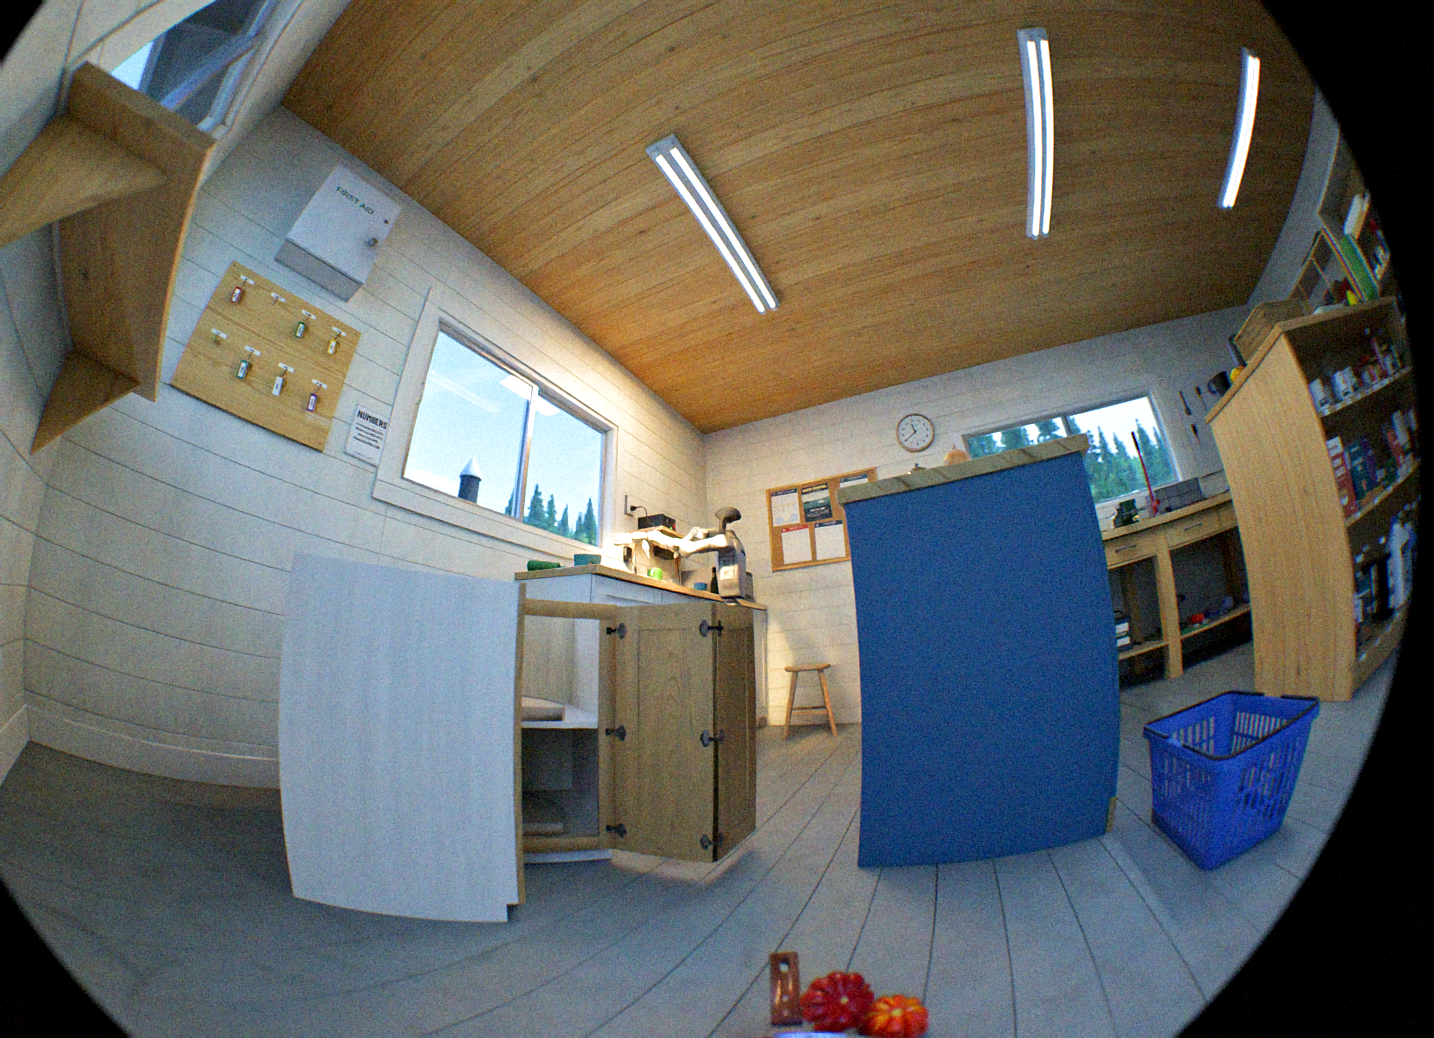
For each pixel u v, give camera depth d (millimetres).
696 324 2798
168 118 214
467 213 1945
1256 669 497
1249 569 632
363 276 1411
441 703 699
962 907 459
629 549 2757
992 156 1453
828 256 2219
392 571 748
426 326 1810
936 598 894
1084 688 629
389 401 1616
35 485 399
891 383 3329
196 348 944
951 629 852
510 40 1171
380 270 1634
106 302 398
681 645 1031
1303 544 339
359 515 1428
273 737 948
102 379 542
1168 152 939
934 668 844
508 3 1025
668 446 3547
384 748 628
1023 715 693
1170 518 1455
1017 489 855
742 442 3955
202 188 910
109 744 467
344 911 449
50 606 427
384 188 1664
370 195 1445
